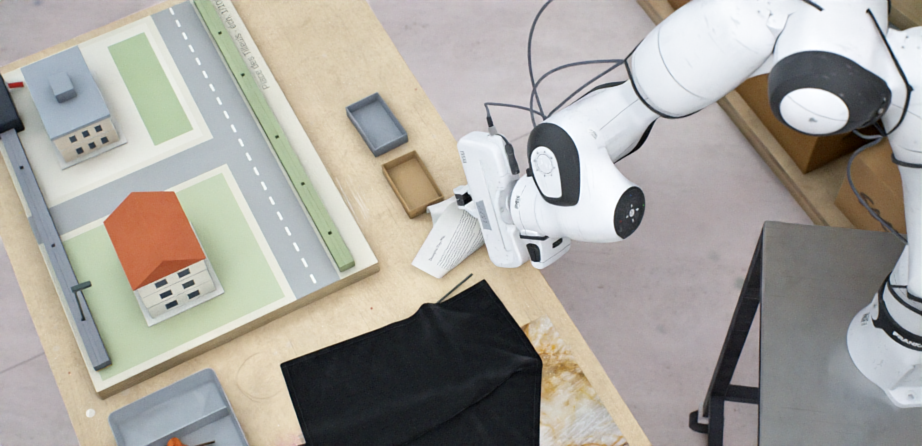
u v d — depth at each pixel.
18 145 1.966
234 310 1.814
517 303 1.834
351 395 1.768
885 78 1.280
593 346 2.669
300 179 1.909
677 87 1.388
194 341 1.791
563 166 1.573
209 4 2.101
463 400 1.745
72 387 1.794
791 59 1.273
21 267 1.903
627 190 1.583
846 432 1.706
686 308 2.707
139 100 2.022
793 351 1.772
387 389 1.769
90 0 3.245
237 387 1.783
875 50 1.280
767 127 2.816
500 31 3.132
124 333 1.802
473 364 1.783
